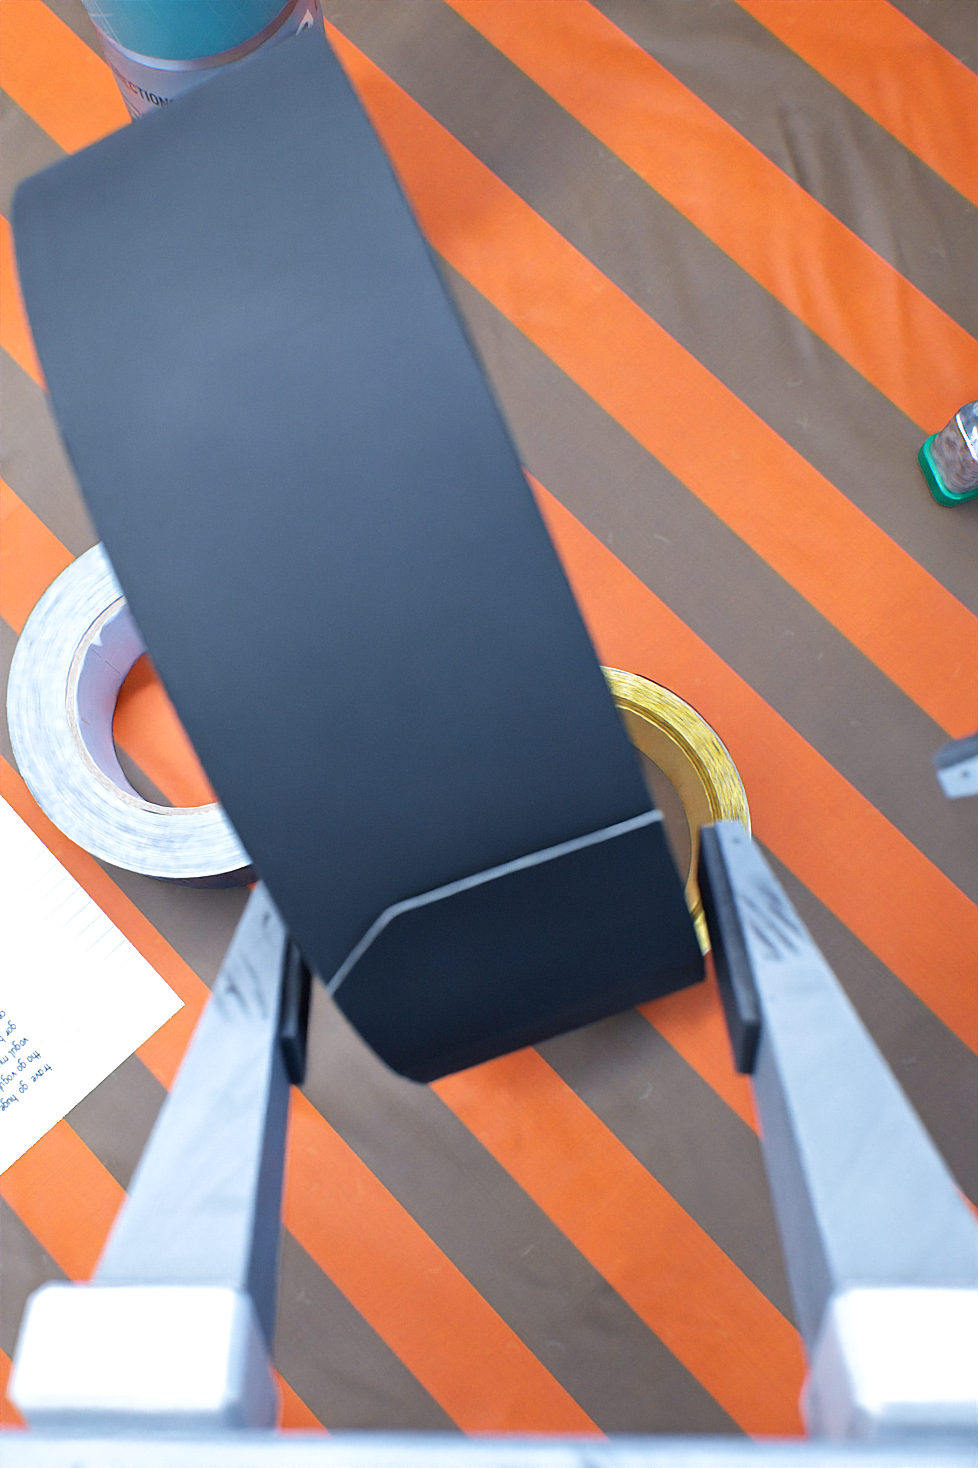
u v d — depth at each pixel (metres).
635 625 0.474
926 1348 0.109
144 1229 0.130
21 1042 0.488
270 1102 0.144
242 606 0.127
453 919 0.138
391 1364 0.459
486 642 0.125
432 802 0.132
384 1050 0.156
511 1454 0.099
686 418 0.479
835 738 0.461
